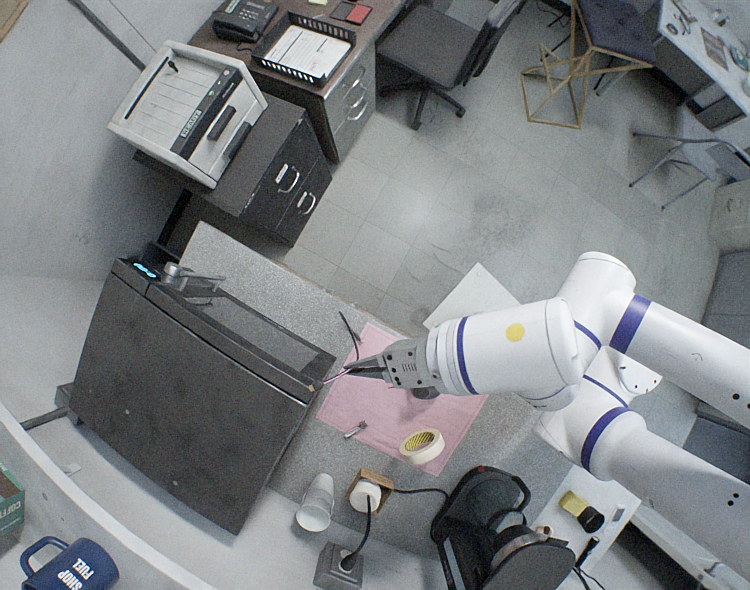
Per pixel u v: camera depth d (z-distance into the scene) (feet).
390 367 1.369
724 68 3.196
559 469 2.504
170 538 1.471
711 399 0.808
